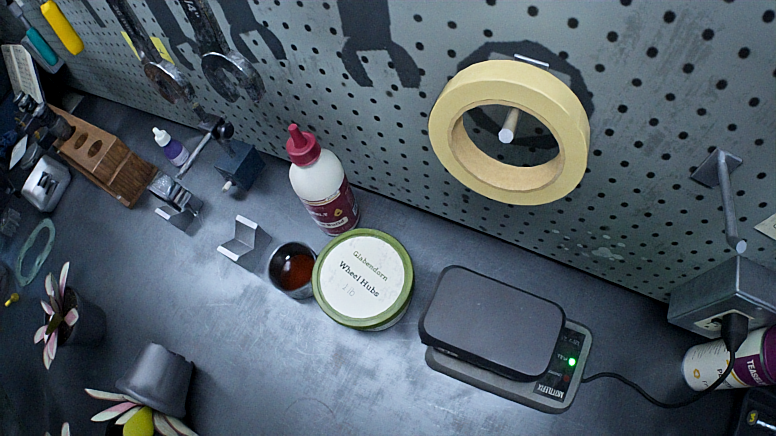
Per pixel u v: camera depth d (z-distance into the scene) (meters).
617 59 0.175
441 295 0.324
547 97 0.178
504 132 0.178
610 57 0.177
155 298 0.501
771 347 0.214
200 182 0.591
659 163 0.221
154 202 0.587
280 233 0.525
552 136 0.262
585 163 0.199
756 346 0.235
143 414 0.346
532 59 0.209
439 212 0.476
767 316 0.217
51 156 0.726
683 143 0.194
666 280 0.341
